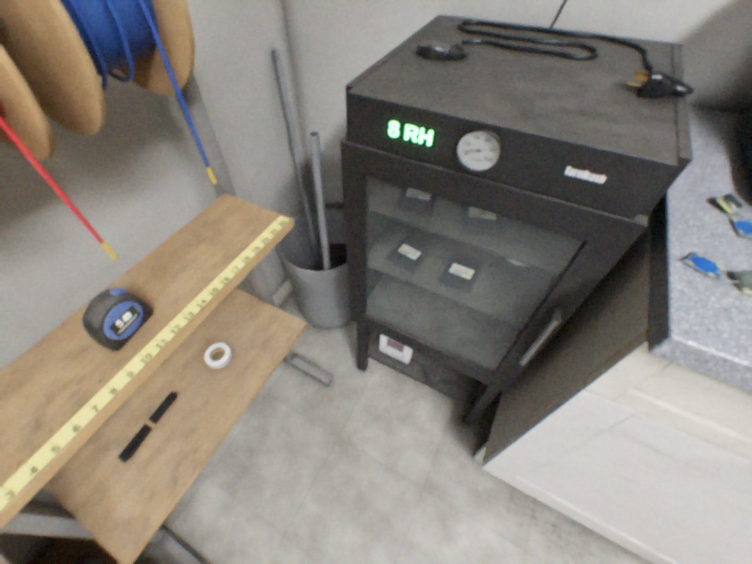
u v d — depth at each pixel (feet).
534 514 3.262
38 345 1.555
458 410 3.890
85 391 1.413
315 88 3.421
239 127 3.073
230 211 2.120
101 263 2.424
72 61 1.108
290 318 3.097
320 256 4.698
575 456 2.158
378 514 3.293
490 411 3.875
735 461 1.469
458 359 2.745
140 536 2.115
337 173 4.069
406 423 3.815
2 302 1.995
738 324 1.156
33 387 1.429
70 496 2.260
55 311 2.270
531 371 2.701
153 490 2.270
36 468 1.234
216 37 2.563
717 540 2.012
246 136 3.185
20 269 2.014
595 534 3.156
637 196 1.314
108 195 2.297
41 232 2.038
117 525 2.154
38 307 2.172
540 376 2.404
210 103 2.723
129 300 1.490
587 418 1.779
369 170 1.867
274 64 3.164
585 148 1.290
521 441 2.326
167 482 2.297
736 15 1.833
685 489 1.825
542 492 2.757
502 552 3.091
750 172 1.641
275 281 4.582
